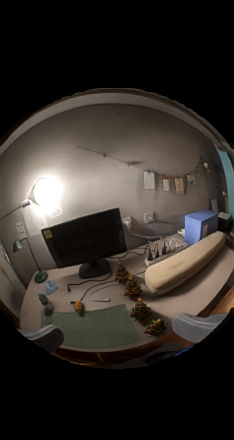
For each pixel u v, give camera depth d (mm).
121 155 688
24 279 800
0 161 308
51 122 411
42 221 707
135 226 878
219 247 479
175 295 398
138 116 559
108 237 668
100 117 521
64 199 704
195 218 627
